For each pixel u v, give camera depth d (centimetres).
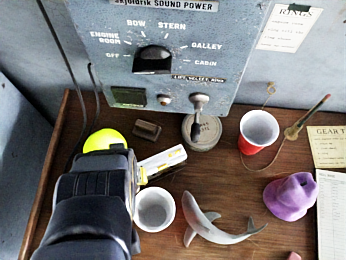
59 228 17.2
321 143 71.3
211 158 69.8
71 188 21.3
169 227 63.6
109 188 21.4
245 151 67.6
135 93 50.1
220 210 65.0
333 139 71.7
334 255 60.6
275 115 74.4
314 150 70.5
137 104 53.8
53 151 68.4
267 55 57.6
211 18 33.8
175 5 32.4
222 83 46.0
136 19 35.1
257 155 70.1
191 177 67.9
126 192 21.4
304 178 57.0
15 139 75.4
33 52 64.1
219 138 71.8
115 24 36.2
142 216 61.5
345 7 45.4
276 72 62.4
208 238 60.0
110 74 46.7
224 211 64.9
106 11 34.3
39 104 88.2
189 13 33.4
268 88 65.7
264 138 67.0
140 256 61.3
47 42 60.4
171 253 61.5
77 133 72.1
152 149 70.6
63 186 21.4
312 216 64.6
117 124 73.1
